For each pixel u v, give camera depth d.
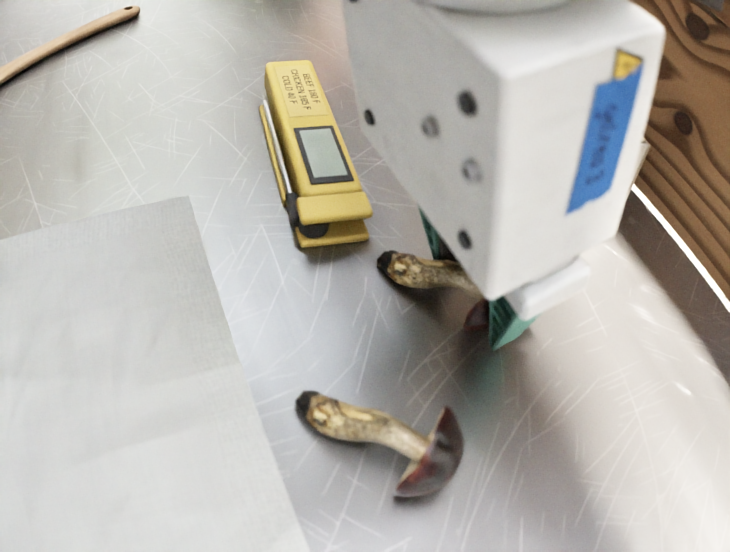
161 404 0.239
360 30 0.189
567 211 0.174
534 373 0.273
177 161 0.337
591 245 0.199
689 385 0.278
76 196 0.310
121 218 0.302
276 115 0.354
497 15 0.135
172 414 0.237
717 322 0.309
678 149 0.332
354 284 0.294
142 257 0.287
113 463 0.219
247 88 0.393
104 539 0.199
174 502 0.214
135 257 0.287
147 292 0.274
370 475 0.233
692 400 0.273
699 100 0.304
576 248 0.195
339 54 0.436
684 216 0.341
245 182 0.331
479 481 0.236
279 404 0.248
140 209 0.308
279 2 0.489
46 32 0.438
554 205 0.169
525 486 0.236
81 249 0.286
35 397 0.231
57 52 0.413
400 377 0.264
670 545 0.222
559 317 0.296
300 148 0.322
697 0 0.166
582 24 0.132
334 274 0.296
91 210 0.305
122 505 0.209
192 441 0.231
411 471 0.229
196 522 0.210
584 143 0.153
